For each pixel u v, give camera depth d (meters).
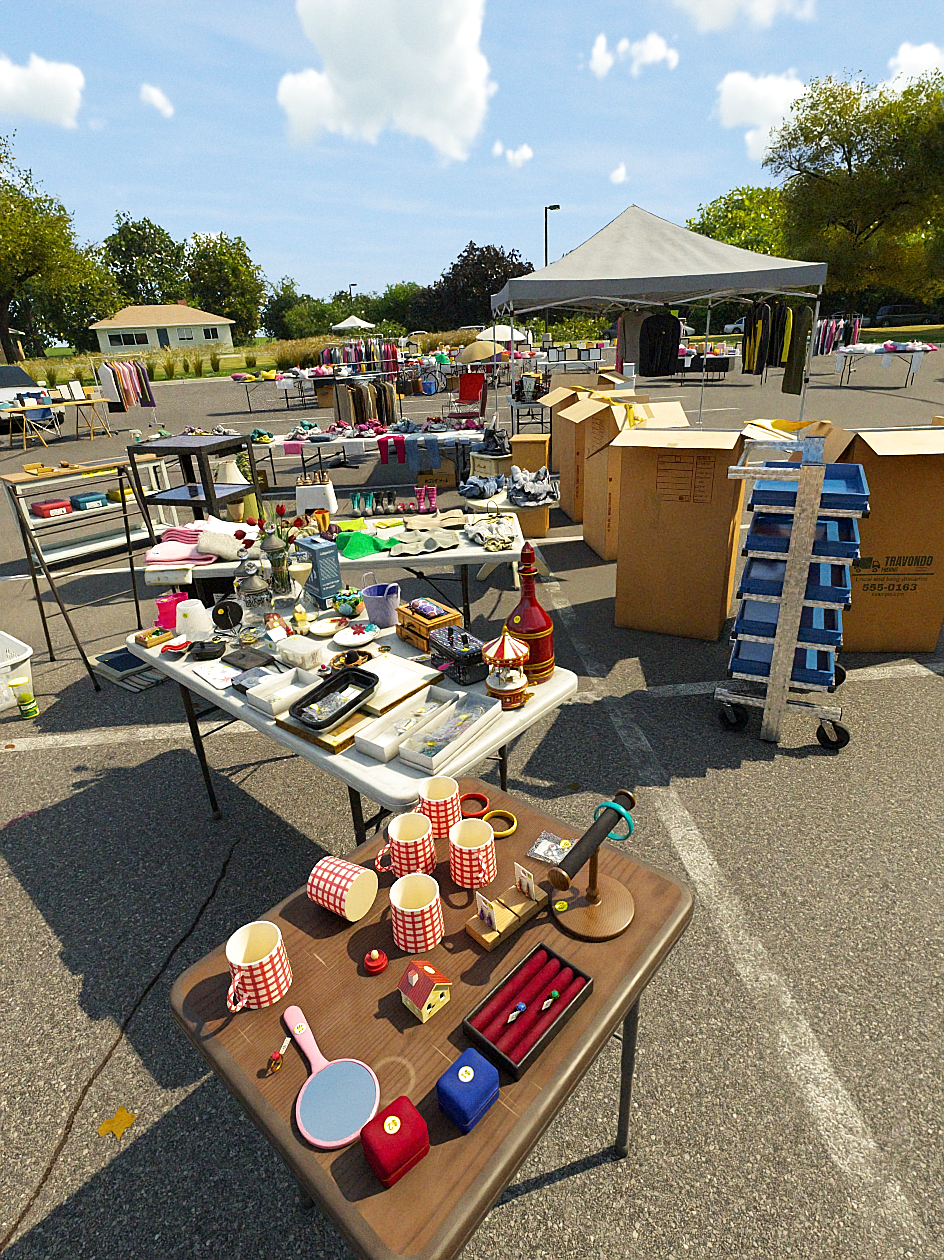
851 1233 1.348
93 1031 1.827
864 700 3.183
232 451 5.027
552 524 6.269
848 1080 1.616
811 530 2.493
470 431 7.841
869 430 3.397
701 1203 1.406
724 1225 1.370
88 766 2.991
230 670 2.141
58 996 1.931
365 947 1.154
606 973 1.085
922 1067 1.635
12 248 28.057
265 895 2.245
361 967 1.118
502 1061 0.944
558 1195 1.431
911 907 2.073
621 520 3.810
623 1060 1.360
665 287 7.684
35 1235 1.411
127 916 2.191
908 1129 1.514
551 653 1.969
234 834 2.531
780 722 2.841
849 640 3.606
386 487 8.146
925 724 2.976
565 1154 1.501
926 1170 1.440
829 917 2.053
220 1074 0.979
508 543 3.219
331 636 2.361
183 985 1.103
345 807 2.645
